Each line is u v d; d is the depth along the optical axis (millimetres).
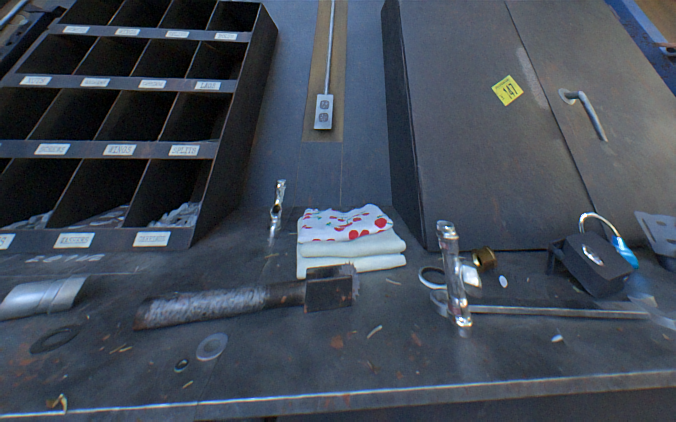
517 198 443
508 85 567
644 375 208
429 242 397
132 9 668
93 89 523
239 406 181
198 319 250
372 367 207
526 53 625
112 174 507
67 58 619
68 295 267
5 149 442
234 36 613
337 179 647
